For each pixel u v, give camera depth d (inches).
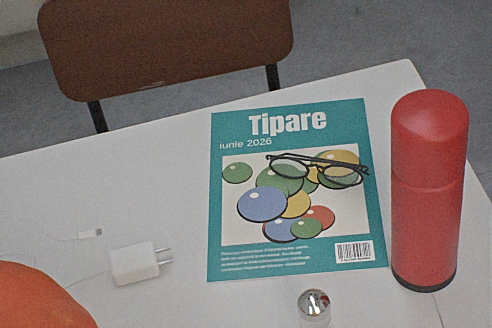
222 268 38.66
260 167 42.64
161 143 44.91
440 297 36.42
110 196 42.75
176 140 44.92
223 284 38.25
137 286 38.75
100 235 41.08
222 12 53.59
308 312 32.91
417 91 31.34
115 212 41.98
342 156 42.48
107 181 43.49
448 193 31.97
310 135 43.75
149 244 39.03
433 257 34.72
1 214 42.81
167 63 55.25
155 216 41.49
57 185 43.72
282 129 44.29
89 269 39.75
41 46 98.04
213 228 40.32
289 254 38.74
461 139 30.21
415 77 46.01
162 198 42.24
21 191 43.74
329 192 40.97
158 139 45.14
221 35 54.59
